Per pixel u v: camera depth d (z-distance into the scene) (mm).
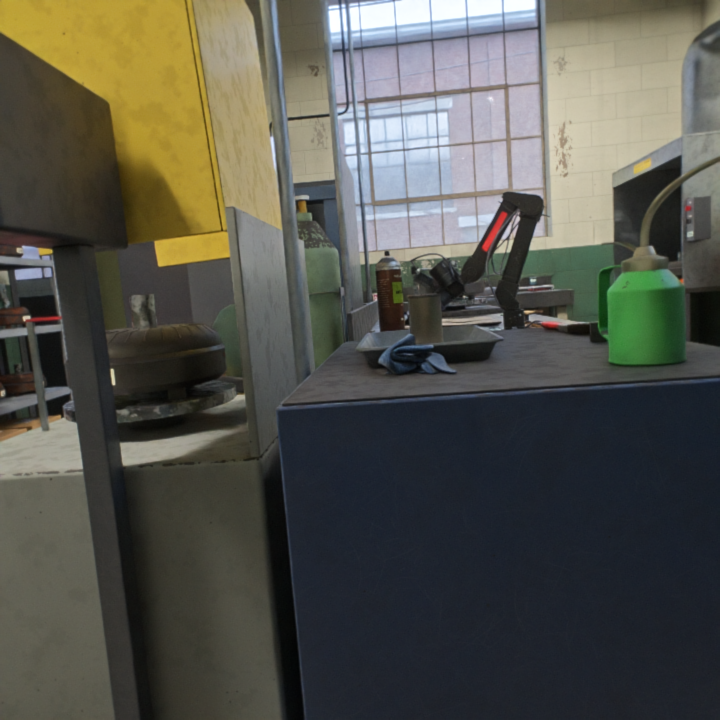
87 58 913
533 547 592
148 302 1144
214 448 944
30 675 935
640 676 601
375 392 618
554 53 4971
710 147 3752
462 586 602
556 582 595
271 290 1024
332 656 620
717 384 562
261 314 938
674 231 4993
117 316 5178
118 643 864
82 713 937
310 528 604
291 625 998
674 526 581
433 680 616
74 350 815
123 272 3341
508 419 578
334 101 1611
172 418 1157
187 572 898
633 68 4949
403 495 594
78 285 804
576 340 957
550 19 4942
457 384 628
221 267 2477
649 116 4985
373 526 600
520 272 1727
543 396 573
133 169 929
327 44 1592
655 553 585
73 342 814
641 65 4942
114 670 870
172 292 3287
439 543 598
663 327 638
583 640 601
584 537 588
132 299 1138
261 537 884
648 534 583
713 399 564
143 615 911
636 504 580
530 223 1699
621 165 5045
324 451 594
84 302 806
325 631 617
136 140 924
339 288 2019
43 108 722
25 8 910
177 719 928
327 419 589
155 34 903
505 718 616
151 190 931
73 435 1137
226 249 1406
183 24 898
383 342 1072
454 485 590
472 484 588
